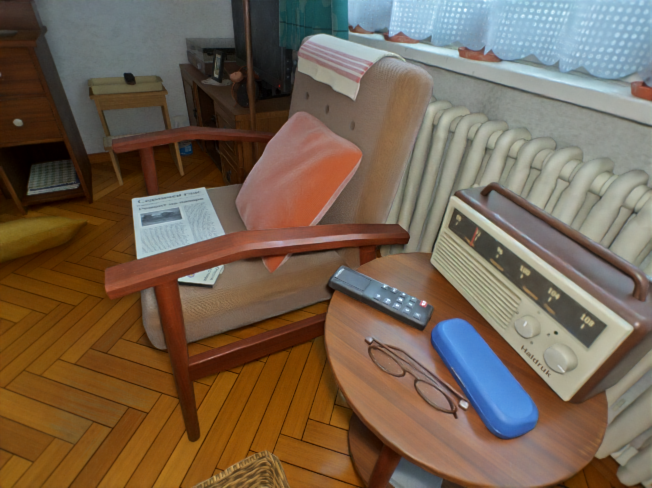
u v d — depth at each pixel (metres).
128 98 1.835
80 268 1.348
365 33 1.149
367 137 0.719
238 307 0.736
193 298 0.709
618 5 0.496
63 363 1.015
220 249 0.570
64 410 0.907
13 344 1.055
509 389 0.403
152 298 0.704
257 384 1.004
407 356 0.474
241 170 1.445
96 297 1.233
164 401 0.945
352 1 1.044
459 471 0.361
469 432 0.395
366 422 0.400
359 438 0.708
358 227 0.720
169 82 2.090
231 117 1.363
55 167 1.795
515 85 0.714
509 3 0.613
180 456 0.837
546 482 0.357
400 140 0.677
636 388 0.761
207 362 0.721
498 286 0.481
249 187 0.872
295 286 0.784
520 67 0.749
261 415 0.932
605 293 0.367
